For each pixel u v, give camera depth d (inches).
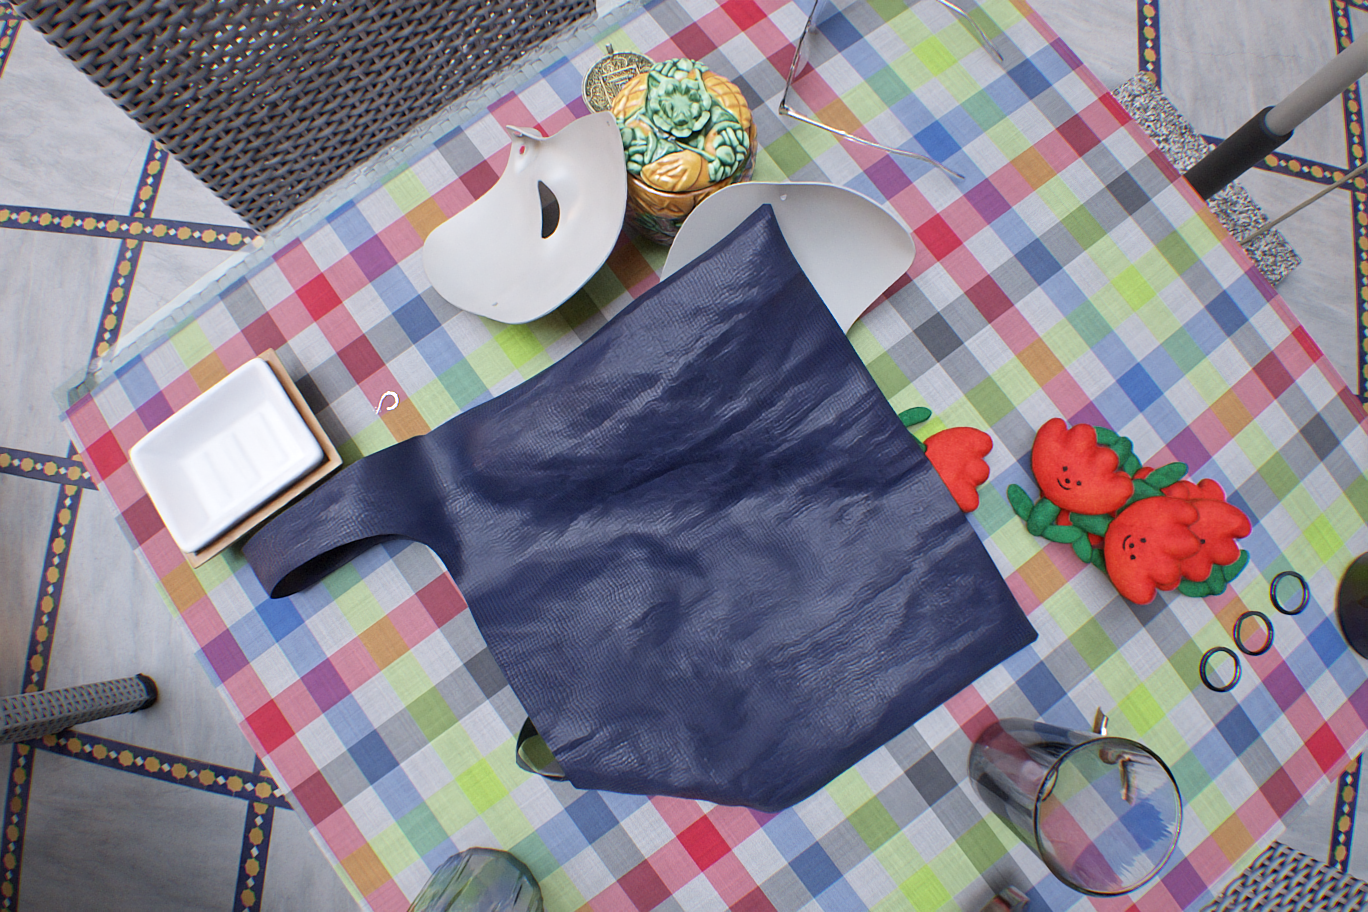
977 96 23.97
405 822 20.96
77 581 51.30
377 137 33.97
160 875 48.56
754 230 19.75
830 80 24.03
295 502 22.19
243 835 49.03
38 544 51.65
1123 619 21.72
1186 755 21.17
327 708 21.38
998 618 20.95
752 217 19.88
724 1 24.42
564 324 22.92
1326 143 56.01
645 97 19.27
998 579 21.29
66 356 53.56
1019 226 23.36
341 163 33.91
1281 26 57.49
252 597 21.81
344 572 21.91
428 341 22.85
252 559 20.72
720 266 19.80
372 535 20.44
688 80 18.85
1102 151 23.73
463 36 32.45
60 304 54.12
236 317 22.96
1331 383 22.69
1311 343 22.87
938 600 21.08
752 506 22.04
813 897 20.69
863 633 21.19
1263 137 39.34
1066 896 20.64
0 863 48.49
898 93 23.97
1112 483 19.72
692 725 20.09
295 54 27.98
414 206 23.44
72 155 55.82
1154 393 22.63
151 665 50.53
